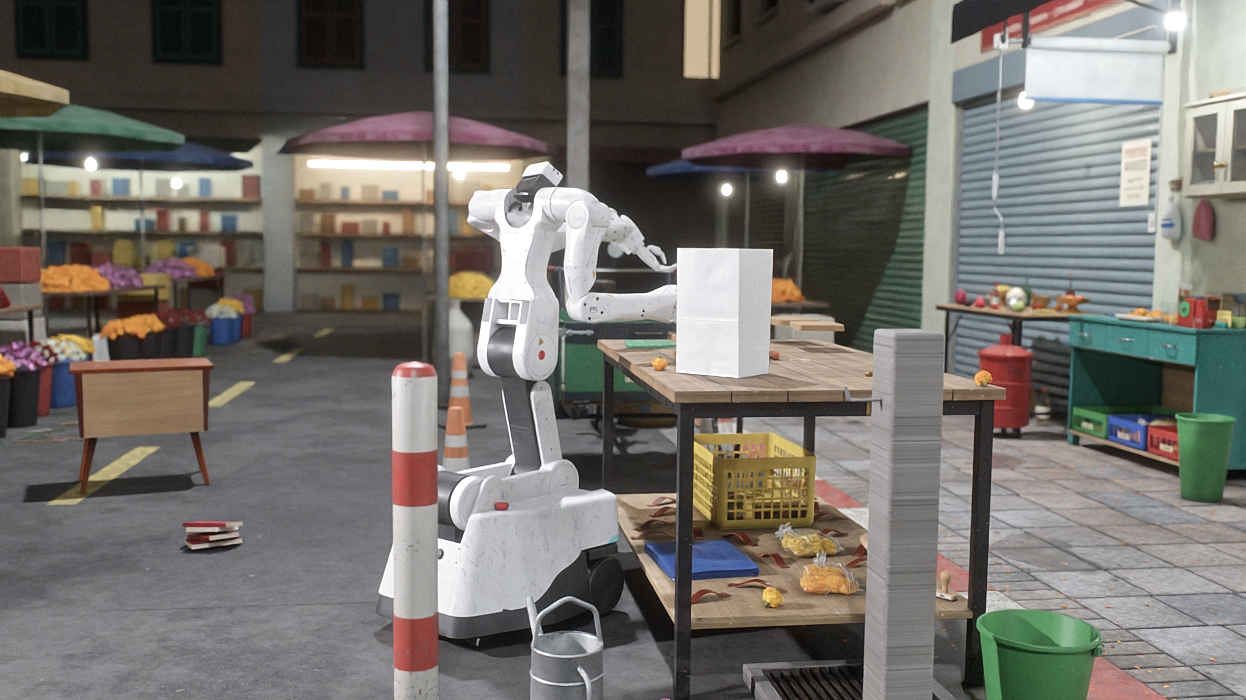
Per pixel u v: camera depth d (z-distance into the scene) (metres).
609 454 4.178
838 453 6.255
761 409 2.771
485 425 6.997
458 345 9.416
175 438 6.482
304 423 7.076
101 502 4.871
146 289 10.526
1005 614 2.789
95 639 3.192
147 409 5.110
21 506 4.781
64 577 3.778
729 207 17.647
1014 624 2.792
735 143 10.466
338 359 11.035
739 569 3.181
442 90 7.599
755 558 3.377
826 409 2.795
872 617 2.491
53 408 7.590
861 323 11.864
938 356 2.389
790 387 2.808
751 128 16.003
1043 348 8.186
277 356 11.262
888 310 11.128
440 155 7.633
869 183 11.626
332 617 3.403
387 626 3.328
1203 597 3.709
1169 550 4.290
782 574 3.214
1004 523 4.688
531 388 3.400
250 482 5.308
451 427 4.606
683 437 2.746
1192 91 6.414
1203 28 6.319
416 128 9.511
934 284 9.883
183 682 2.887
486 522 3.127
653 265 3.998
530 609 2.784
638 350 3.772
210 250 14.227
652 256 4.014
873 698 2.486
